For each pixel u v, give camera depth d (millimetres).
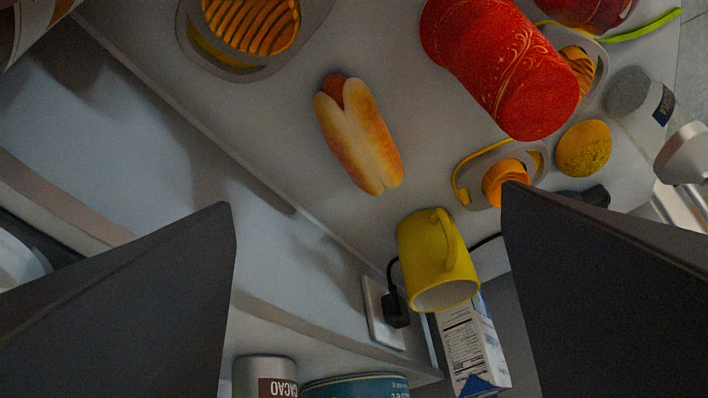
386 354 385
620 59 275
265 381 281
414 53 257
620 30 251
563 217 52
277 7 206
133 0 190
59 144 152
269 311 248
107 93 196
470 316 447
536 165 369
